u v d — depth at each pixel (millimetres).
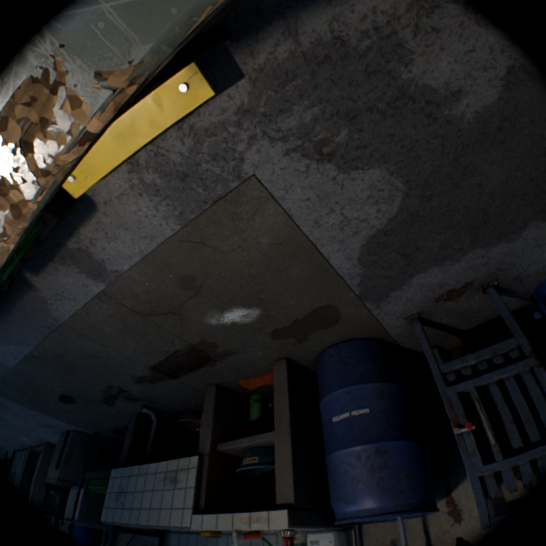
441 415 1474
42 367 1744
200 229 1022
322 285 1232
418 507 987
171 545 1934
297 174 890
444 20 597
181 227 1021
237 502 1542
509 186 911
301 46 654
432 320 1431
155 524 1423
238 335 1483
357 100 742
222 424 1738
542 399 917
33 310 1340
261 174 889
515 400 976
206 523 1263
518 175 881
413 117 770
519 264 1168
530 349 1013
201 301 1293
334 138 814
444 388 1141
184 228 1018
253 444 1513
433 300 1322
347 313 1368
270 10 600
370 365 1397
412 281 1230
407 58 666
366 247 1096
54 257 1104
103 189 909
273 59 674
